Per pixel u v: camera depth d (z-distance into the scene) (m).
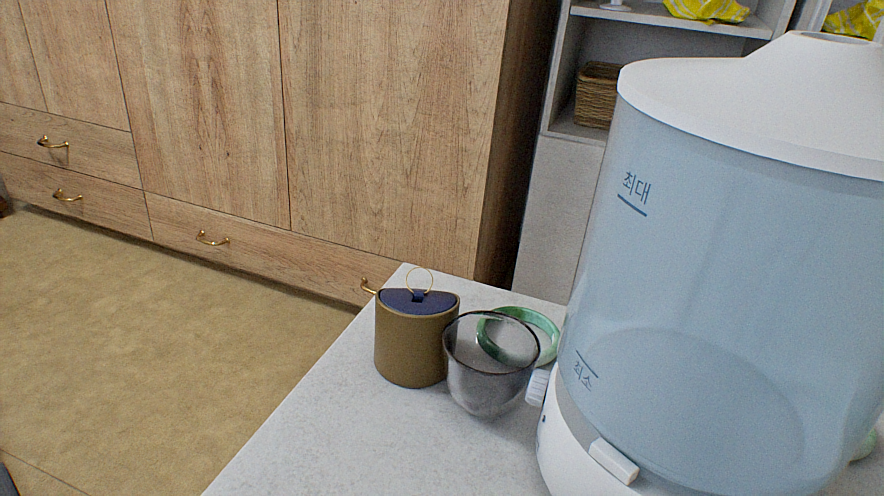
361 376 0.402
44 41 1.615
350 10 1.224
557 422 0.303
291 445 0.346
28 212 2.094
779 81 0.204
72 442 1.222
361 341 0.436
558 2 1.599
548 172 1.420
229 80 1.430
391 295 0.390
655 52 1.555
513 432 0.367
